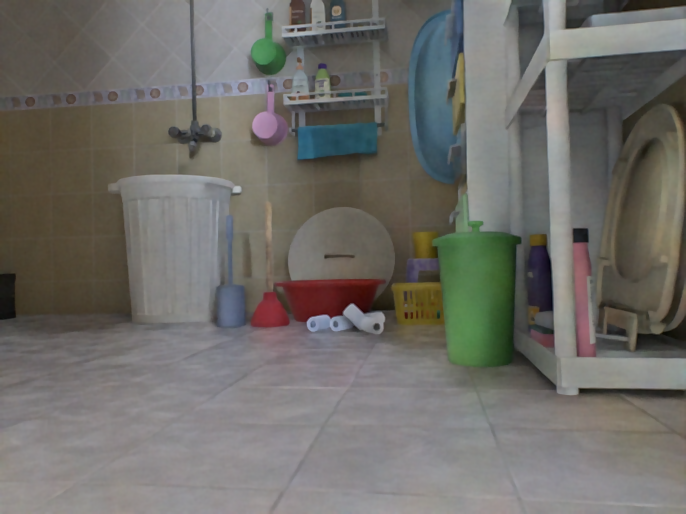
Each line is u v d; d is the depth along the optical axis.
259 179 2.518
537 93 1.129
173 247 2.047
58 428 0.733
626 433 0.657
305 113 2.492
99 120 2.643
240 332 1.744
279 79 2.515
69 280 2.646
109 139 2.633
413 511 0.463
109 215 2.623
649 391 0.861
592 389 0.880
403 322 1.839
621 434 0.653
